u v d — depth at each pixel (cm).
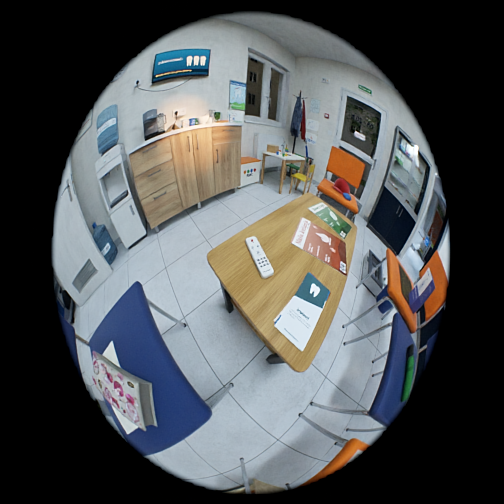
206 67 56.8
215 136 103.6
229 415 37.7
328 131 157.6
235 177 153.8
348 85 62.2
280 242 49.4
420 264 120.8
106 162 37.3
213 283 86.9
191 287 83.2
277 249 47.0
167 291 78.6
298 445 21.7
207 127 91.7
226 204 153.2
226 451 20.7
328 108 128.2
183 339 61.0
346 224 64.0
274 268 41.7
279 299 35.0
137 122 54.3
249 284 37.6
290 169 250.4
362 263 106.7
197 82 69.9
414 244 150.7
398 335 17.9
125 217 79.3
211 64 58.2
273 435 29.5
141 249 100.4
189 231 119.2
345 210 182.2
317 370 52.7
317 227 57.6
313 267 42.7
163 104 64.0
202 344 61.4
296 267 42.4
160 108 64.8
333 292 36.4
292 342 27.3
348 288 87.8
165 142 72.5
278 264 42.8
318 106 139.9
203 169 117.0
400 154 51.4
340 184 90.0
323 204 75.8
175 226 123.8
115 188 63.4
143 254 96.7
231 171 144.2
